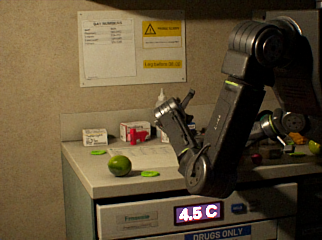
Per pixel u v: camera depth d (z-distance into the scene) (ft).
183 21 6.759
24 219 6.518
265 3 7.076
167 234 4.864
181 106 5.046
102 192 4.628
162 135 6.334
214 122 3.966
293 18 3.884
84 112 6.523
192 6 6.781
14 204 6.456
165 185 4.793
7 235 6.481
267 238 5.181
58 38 6.341
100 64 6.518
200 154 3.986
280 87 4.117
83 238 5.290
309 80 3.830
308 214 5.397
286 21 3.904
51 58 6.349
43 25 6.266
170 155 5.622
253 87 3.782
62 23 6.330
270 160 5.356
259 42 3.673
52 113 6.444
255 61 3.729
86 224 5.027
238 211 5.033
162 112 4.767
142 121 6.599
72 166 5.646
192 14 6.796
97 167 5.236
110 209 4.654
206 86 6.989
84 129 6.428
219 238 5.020
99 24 6.448
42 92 6.374
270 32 3.698
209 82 6.994
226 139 3.852
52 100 6.423
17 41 6.202
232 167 3.959
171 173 4.966
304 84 3.887
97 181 4.748
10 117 6.301
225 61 3.868
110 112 6.597
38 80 6.340
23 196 6.476
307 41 3.798
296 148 5.853
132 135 6.197
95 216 4.812
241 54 3.754
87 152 5.891
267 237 5.180
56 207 6.619
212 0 6.849
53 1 6.261
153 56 6.707
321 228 5.470
